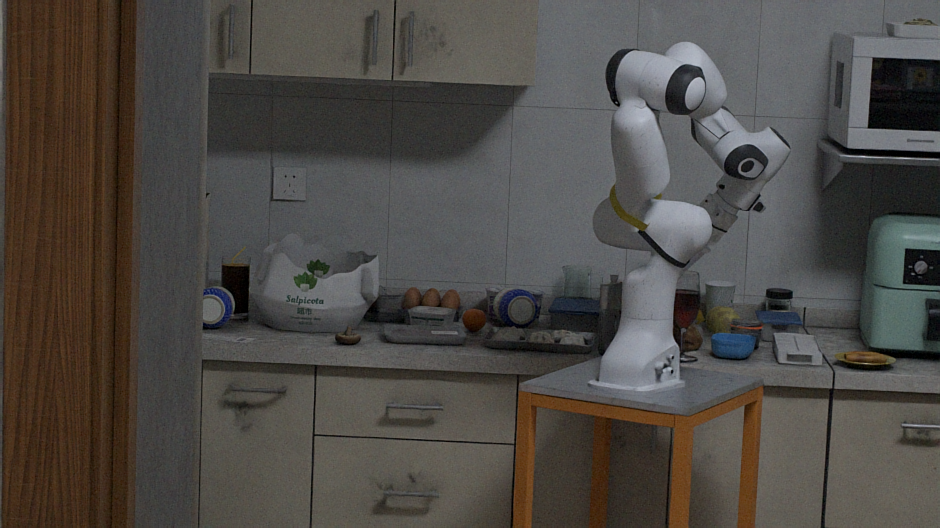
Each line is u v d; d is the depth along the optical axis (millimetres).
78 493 1601
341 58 5190
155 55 2065
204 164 2412
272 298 5170
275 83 5525
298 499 5083
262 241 5584
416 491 5071
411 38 5140
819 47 5467
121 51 1613
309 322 5181
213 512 5095
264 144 5548
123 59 1614
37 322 1583
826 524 5050
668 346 4651
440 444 5054
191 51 2284
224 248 5589
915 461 5022
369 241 5574
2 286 1594
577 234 5554
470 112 5519
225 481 5083
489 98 5512
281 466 5074
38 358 1587
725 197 4892
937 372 5013
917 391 4974
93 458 1609
